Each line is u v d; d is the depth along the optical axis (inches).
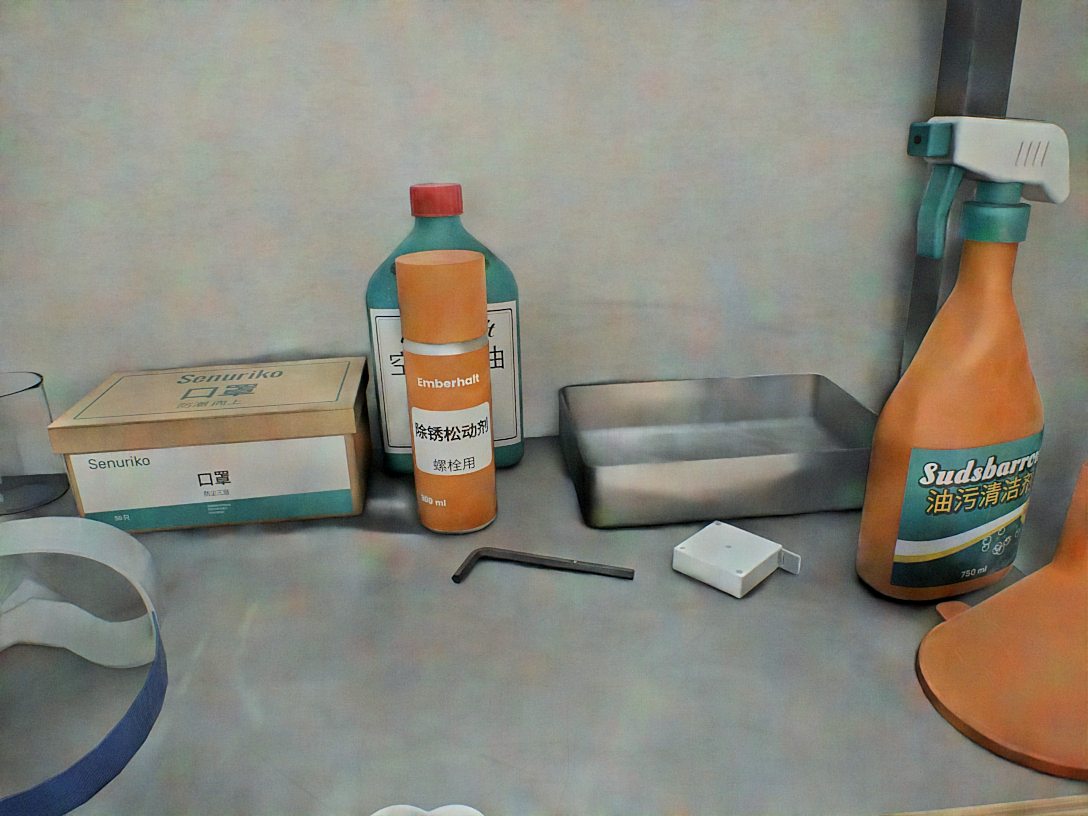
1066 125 27.51
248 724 14.55
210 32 22.85
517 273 26.72
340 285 26.04
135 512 21.31
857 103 26.24
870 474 17.59
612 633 16.97
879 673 15.46
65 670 16.05
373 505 22.92
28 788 13.05
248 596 18.59
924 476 16.43
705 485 20.95
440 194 22.09
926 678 14.84
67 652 16.62
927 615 17.19
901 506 16.87
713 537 19.52
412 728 14.41
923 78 26.23
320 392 22.12
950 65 24.03
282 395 21.95
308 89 23.79
